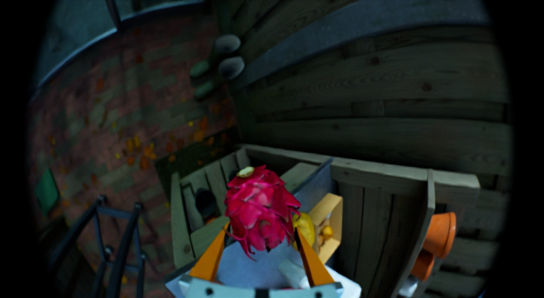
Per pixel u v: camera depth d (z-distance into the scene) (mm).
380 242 418
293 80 658
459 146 185
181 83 948
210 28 1029
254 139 1134
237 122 1249
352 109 507
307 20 491
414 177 266
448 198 178
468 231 143
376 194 408
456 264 153
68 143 381
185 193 799
